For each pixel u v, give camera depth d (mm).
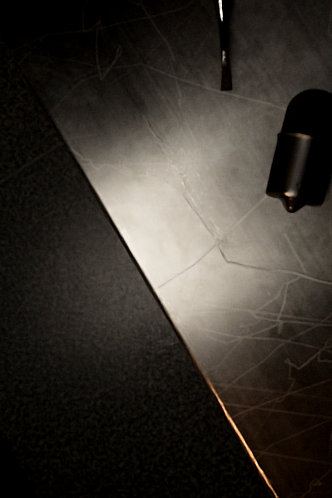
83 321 1079
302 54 171
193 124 175
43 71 179
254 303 175
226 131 174
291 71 172
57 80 179
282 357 174
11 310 1092
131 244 178
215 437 1061
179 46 175
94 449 1083
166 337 1065
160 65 176
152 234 177
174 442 1068
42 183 1080
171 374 1066
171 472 1070
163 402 1069
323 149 157
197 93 175
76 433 1085
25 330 1090
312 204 163
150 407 1071
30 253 1086
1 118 1085
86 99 178
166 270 177
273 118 173
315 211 172
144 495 1076
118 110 177
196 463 1065
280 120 173
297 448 174
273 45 172
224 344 176
